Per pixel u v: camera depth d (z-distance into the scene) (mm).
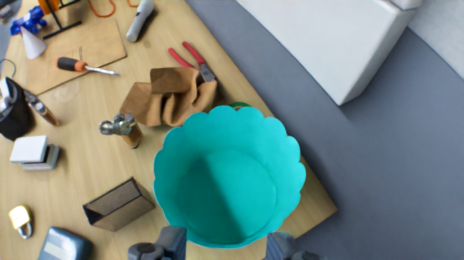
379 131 238
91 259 318
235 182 394
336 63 214
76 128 445
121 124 355
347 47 193
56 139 430
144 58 553
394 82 197
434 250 199
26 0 783
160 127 452
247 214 366
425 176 195
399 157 222
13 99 433
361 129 265
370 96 233
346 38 189
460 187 157
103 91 497
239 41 479
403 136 209
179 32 607
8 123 386
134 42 586
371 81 224
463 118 141
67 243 299
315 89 320
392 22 144
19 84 512
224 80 517
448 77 144
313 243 528
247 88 507
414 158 203
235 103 462
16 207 330
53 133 437
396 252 263
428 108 171
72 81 514
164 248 90
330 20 197
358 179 301
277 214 330
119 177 396
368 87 231
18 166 393
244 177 399
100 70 510
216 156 420
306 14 222
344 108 280
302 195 387
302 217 367
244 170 406
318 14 207
